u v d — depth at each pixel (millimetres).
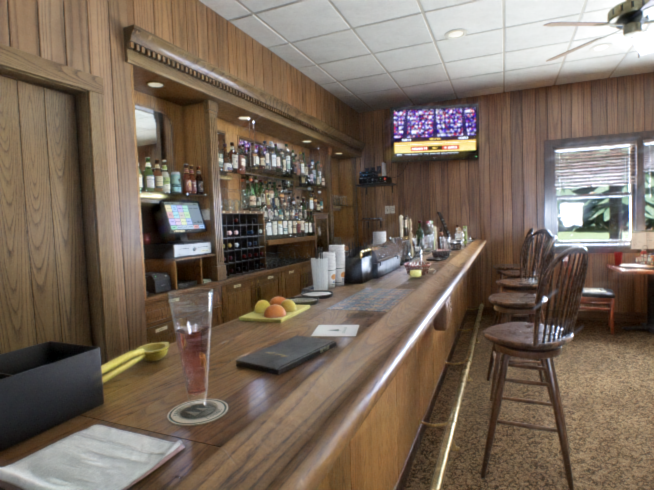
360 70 4602
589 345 4341
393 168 6249
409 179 6169
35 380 638
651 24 3653
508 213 5671
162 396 777
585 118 5235
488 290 5842
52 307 2081
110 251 2299
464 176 5861
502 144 5639
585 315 5383
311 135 4743
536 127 5461
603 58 4454
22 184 1954
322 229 5583
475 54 4256
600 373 3566
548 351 2096
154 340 2718
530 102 5467
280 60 4148
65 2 2084
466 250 3795
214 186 3295
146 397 775
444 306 2793
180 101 3246
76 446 586
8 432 600
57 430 653
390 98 5709
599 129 5183
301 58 4201
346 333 1167
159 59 2609
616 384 3319
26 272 1967
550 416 2846
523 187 5576
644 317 5127
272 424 617
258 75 3770
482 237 5825
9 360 732
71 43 2115
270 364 897
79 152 2235
